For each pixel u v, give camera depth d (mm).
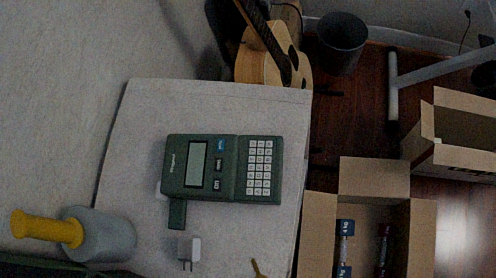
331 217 1043
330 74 1419
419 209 1047
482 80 1242
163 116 572
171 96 583
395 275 1097
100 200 533
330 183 1287
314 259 979
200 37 1024
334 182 1287
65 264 359
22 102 340
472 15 1085
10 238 322
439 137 1164
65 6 384
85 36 464
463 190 1228
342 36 1389
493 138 1052
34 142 381
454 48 1333
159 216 517
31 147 374
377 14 1278
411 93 1376
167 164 497
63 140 457
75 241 364
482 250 1139
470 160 871
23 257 287
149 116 574
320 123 1364
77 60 458
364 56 1448
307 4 1309
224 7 951
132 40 628
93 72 515
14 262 257
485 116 904
